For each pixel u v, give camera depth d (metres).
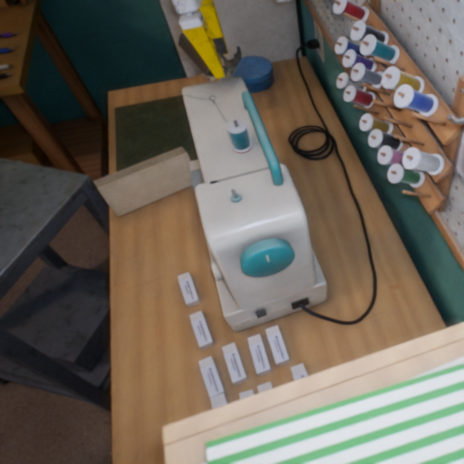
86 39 1.774
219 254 0.597
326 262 0.892
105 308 1.338
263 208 0.609
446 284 0.796
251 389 0.733
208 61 0.714
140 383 0.736
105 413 1.373
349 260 0.896
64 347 1.260
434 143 0.580
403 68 0.584
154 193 0.969
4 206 0.999
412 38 0.591
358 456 0.268
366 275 0.874
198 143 0.691
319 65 1.302
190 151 1.088
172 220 0.954
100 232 1.811
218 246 0.588
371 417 0.282
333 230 0.943
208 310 0.822
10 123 1.927
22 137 1.720
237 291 0.684
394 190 0.938
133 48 1.863
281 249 0.594
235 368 0.741
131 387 0.732
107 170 2.033
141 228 0.939
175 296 0.839
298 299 0.778
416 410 0.285
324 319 0.786
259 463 0.265
